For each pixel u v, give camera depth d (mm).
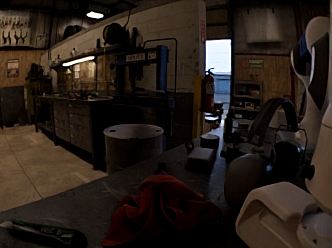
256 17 4714
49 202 317
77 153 2947
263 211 158
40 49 5333
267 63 5002
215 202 358
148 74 2615
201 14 2092
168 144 2567
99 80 3264
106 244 226
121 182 438
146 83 2662
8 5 3922
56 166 2373
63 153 2892
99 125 2454
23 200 1452
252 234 162
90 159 2741
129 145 1314
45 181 1921
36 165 2310
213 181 449
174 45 2304
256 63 5207
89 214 304
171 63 2368
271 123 1087
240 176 298
